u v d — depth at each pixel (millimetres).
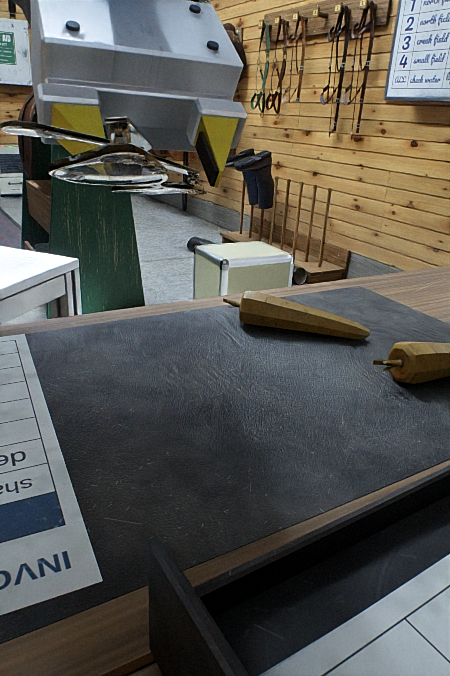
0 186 5329
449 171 2460
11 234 3857
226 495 257
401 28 2546
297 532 237
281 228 3708
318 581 206
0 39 4945
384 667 172
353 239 3115
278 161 3649
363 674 169
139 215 4845
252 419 324
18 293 746
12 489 251
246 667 171
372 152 2882
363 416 334
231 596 189
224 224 4477
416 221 2682
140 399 338
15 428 299
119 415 319
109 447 288
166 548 156
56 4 224
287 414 332
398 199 2762
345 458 291
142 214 4901
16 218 4419
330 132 3144
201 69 240
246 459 285
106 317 468
